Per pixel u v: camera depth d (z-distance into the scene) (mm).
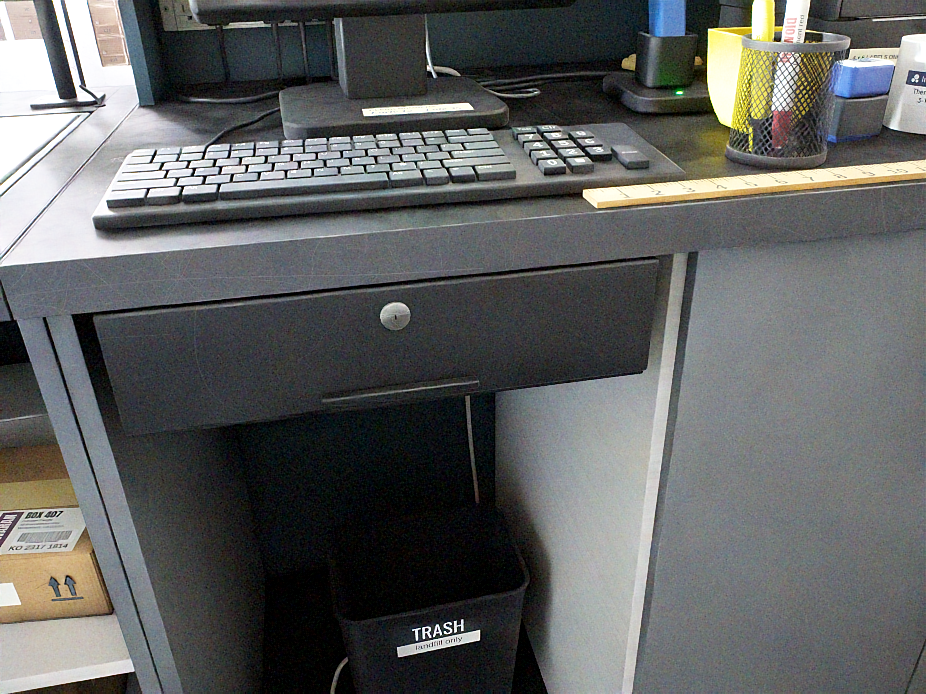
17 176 671
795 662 908
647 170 594
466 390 595
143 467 708
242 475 1368
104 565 668
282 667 1342
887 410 742
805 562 825
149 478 725
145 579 684
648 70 846
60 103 943
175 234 526
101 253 497
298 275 524
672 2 826
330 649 1374
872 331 692
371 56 803
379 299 544
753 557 804
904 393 736
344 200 553
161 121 857
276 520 1462
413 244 531
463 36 1118
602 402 851
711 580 808
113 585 680
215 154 618
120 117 882
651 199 561
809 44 584
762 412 711
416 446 1446
